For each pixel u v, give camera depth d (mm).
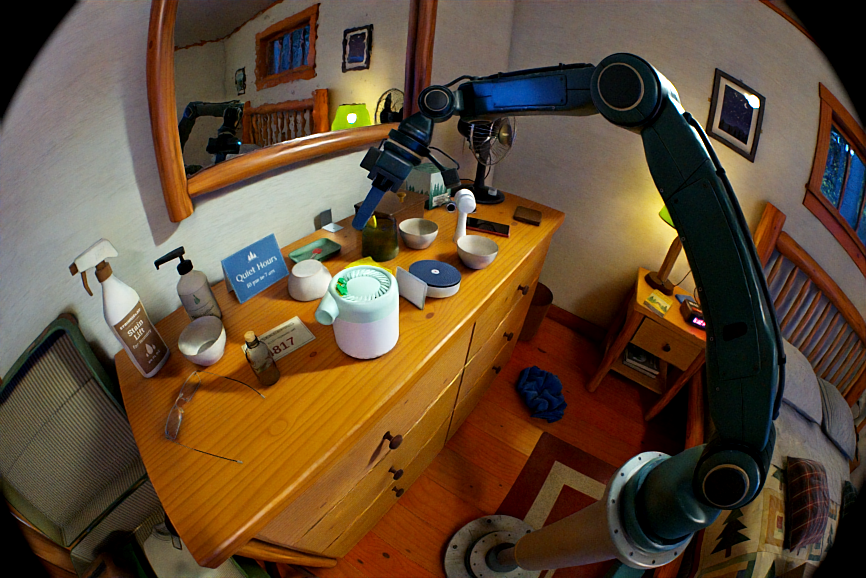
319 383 448
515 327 1238
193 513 246
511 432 1304
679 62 691
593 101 208
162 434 319
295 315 559
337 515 533
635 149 1107
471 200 705
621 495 273
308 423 393
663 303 1083
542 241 896
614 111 189
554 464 1167
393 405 470
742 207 843
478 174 1061
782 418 534
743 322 143
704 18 421
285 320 546
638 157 1119
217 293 590
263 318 544
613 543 228
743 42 345
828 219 401
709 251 163
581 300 1736
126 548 268
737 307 147
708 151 141
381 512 850
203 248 566
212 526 242
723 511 471
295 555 483
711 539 428
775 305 808
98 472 316
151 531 368
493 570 723
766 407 119
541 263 1132
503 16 971
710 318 174
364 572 783
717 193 142
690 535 189
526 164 1515
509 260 764
